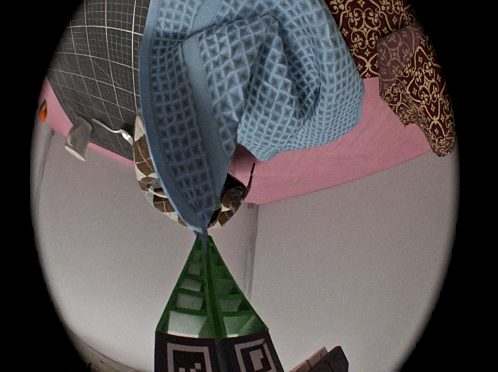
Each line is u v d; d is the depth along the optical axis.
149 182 0.167
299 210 0.500
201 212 0.107
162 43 0.084
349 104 0.111
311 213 0.446
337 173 0.305
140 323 0.337
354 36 0.063
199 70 0.087
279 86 0.100
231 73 0.080
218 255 0.082
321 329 0.268
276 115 0.119
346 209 0.327
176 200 0.080
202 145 0.104
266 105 0.116
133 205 0.456
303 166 0.308
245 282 0.657
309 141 0.187
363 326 0.160
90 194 0.327
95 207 0.337
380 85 0.080
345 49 0.067
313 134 0.163
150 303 0.399
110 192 0.397
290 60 0.109
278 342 0.383
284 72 0.093
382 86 0.077
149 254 0.456
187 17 0.074
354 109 0.124
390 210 0.196
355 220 0.292
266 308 0.509
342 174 0.305
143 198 0.487
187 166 0.103
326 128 0.139
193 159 0.105
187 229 0.571
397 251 0.152
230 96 0.086
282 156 0.285
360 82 0.090
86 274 0.229
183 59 0.087
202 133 0.101
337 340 0.205
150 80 0.083
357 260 0.255
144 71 0.078
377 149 0.181
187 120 0.101
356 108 0.123
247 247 0.710
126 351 0.222
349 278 0.259
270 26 0.073
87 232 0.287
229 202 0.194
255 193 0.569
